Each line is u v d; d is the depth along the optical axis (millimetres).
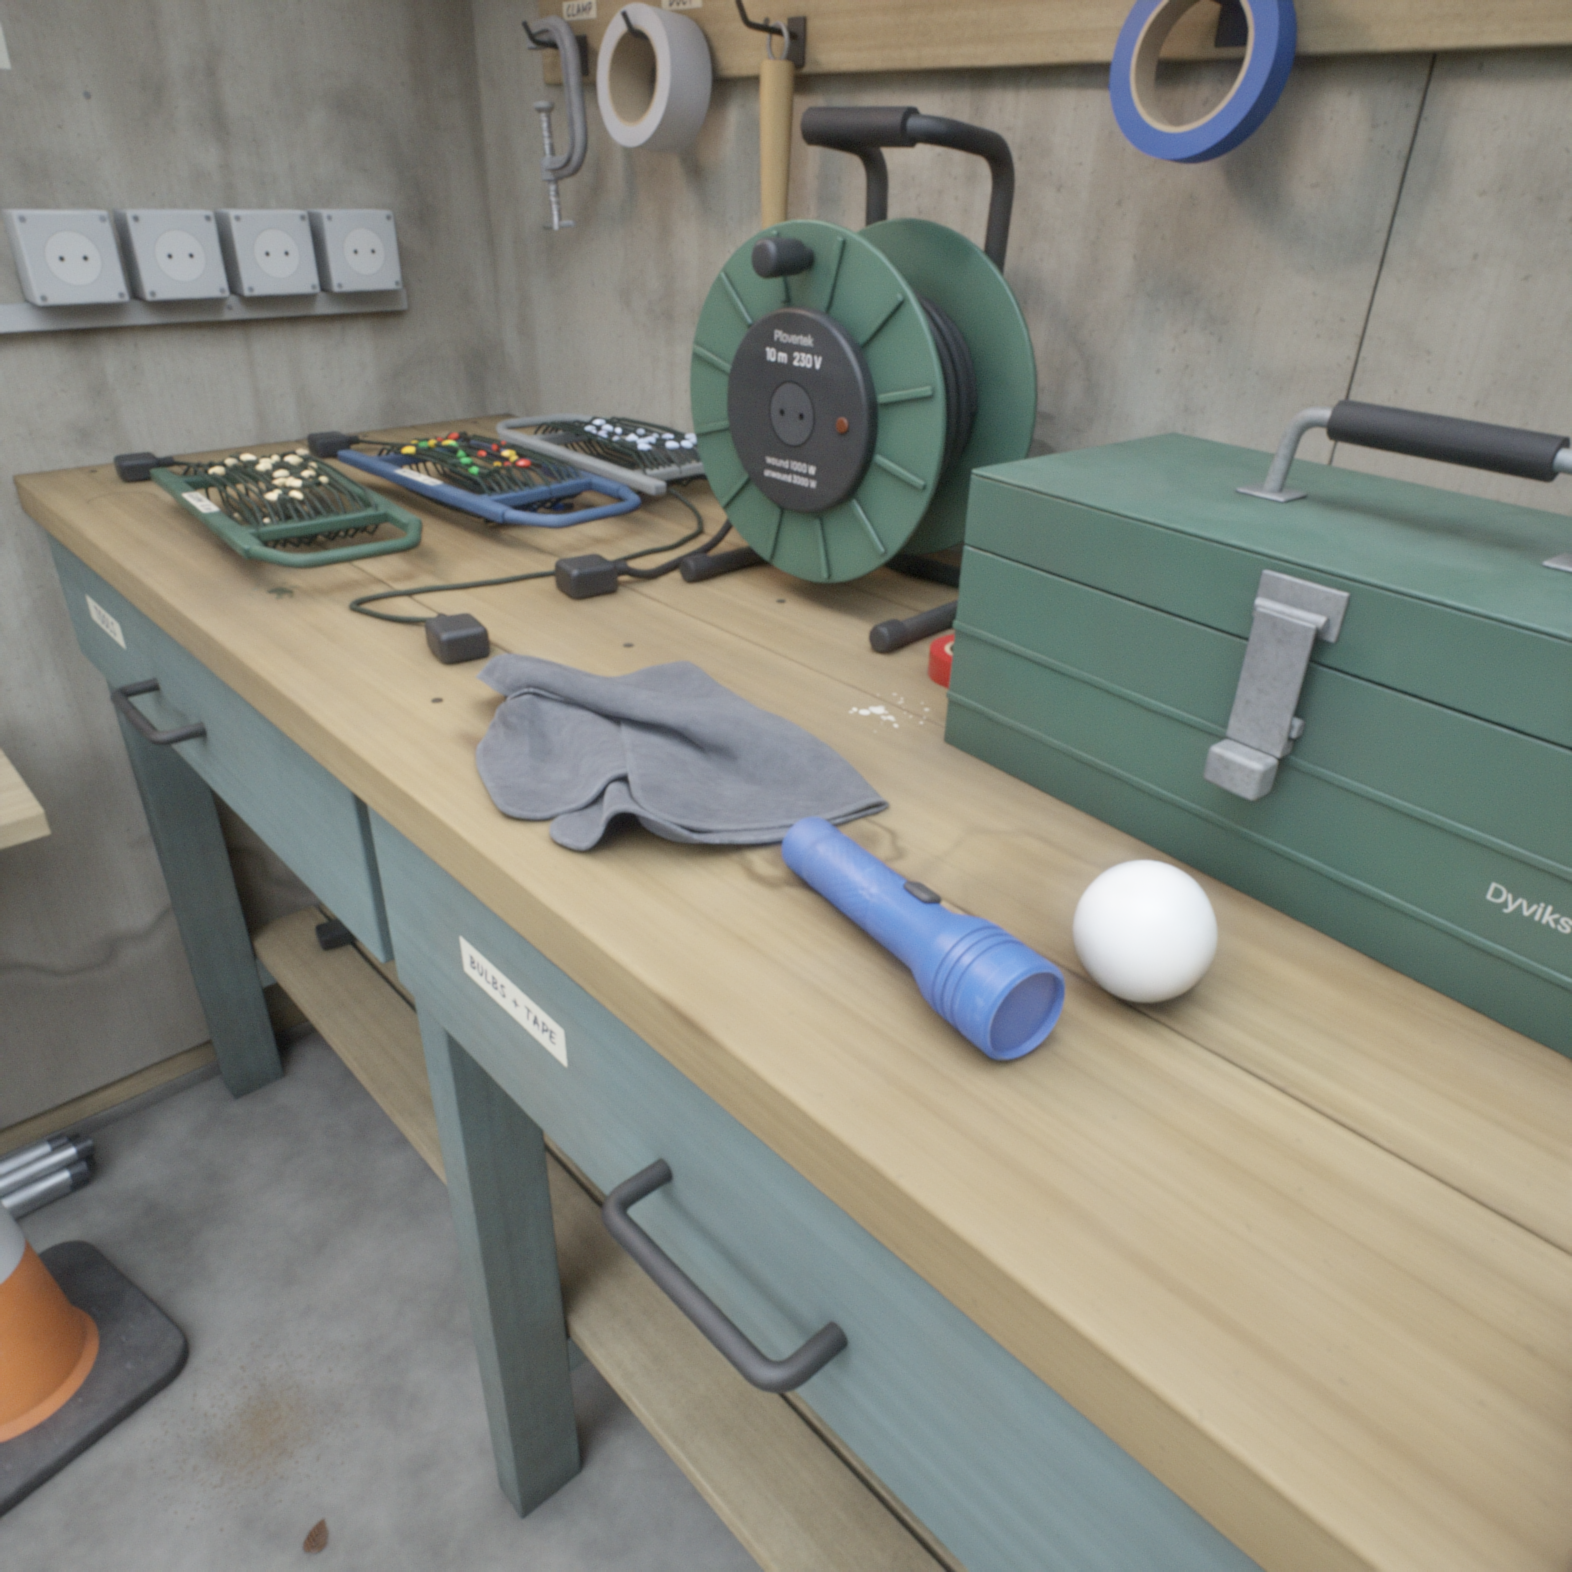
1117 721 590
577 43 1175
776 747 636
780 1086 435
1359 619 476
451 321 1448
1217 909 548
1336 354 757
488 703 728
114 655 1127
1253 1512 317
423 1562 1080
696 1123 511
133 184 1166
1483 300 687
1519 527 545
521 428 1341
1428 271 703
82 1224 1405
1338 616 479
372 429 1430
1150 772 583
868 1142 410
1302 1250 375
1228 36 722
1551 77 630
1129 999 466
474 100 1366
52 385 1183
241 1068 1582
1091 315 877
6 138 1085
